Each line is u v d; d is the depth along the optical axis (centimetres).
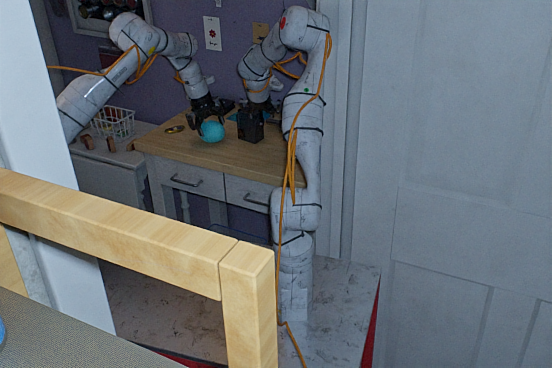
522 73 108.8
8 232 45.3
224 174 177.9
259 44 133.9
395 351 163.2
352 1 119.6
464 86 115.0
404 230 139.6
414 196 133.3
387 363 168.0
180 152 181.3
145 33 128.5
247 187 175.8
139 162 206.4
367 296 128.1
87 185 220.3
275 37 122.7
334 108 135.8
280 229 106.6
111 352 36.1
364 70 122.6
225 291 29.3
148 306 126.7
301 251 112.1
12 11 39.8
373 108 126.3
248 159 176.3
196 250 29.4
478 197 126.8
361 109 127.8
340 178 144.1
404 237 140.7
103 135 226.9
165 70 227.3
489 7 105.5
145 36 128.4
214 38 207.6
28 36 41.5
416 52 115.9
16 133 42.4
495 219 126.9
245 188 176.4
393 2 112.6
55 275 49.5
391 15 114.1
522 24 104.5
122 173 206.1
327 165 145.4
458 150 122.6
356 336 117.5
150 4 214.3
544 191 118.6
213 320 122.3
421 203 133.4
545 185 117.8
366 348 150.1
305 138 110.2
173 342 117.1
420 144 126.1
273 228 109.0
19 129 42.6
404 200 135.1
